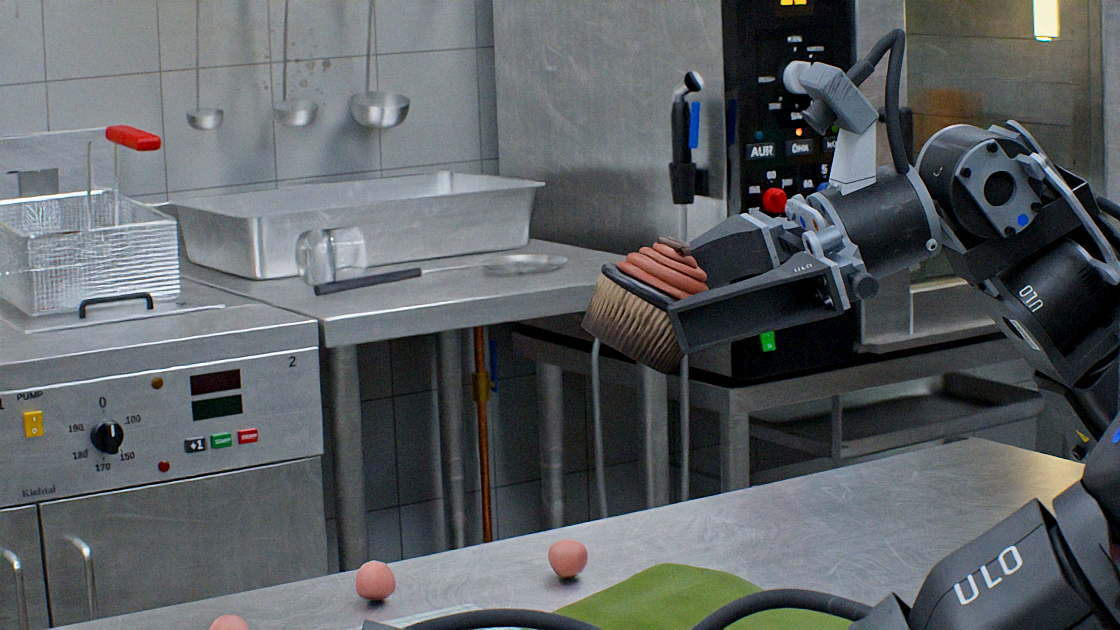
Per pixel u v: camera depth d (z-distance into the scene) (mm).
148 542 2544
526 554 1557
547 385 3563
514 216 3170
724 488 3133
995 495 1662
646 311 1041
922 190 1066
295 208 3285
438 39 3527
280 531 2644
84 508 2492
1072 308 1097
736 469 3118
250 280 2977
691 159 3021
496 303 2767
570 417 3773
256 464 2604
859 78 1068
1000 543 703
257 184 3378
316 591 1479
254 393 2589
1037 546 685
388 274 2847
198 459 2558
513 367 3693
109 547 2516
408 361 3575
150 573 2551
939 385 3776
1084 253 1107
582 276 2896
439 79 3538
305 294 2830
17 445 2424
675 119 3004
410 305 2707
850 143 1069
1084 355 1110
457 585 1484
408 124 3517
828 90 1047
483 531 3642
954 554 717
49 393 2439
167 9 3251
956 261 1105
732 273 1124
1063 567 678
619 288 1046
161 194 3287
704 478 3960
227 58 3320
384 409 3561
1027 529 697
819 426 3547
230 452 2581
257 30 3342
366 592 1439
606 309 1051
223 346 2558
